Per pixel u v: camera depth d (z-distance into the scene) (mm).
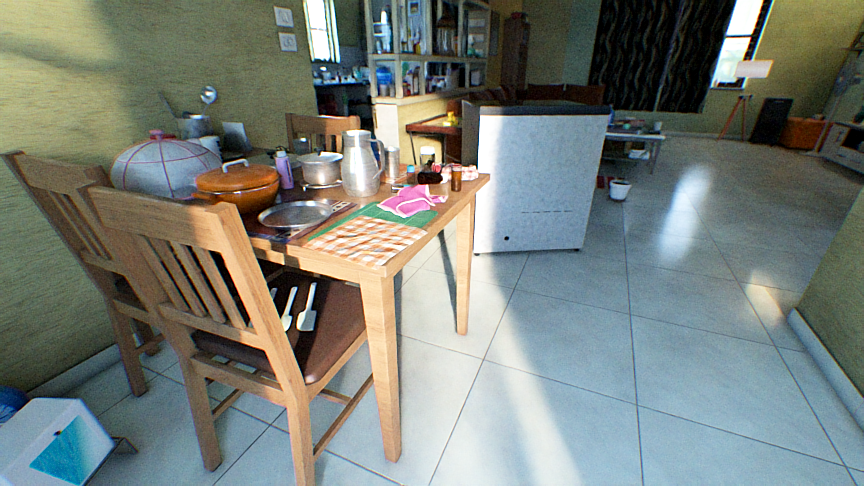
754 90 5938
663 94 6314
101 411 1320
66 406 975
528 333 1715
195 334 1016
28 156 955
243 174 972
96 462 1048
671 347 1634
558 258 2385
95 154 1352
